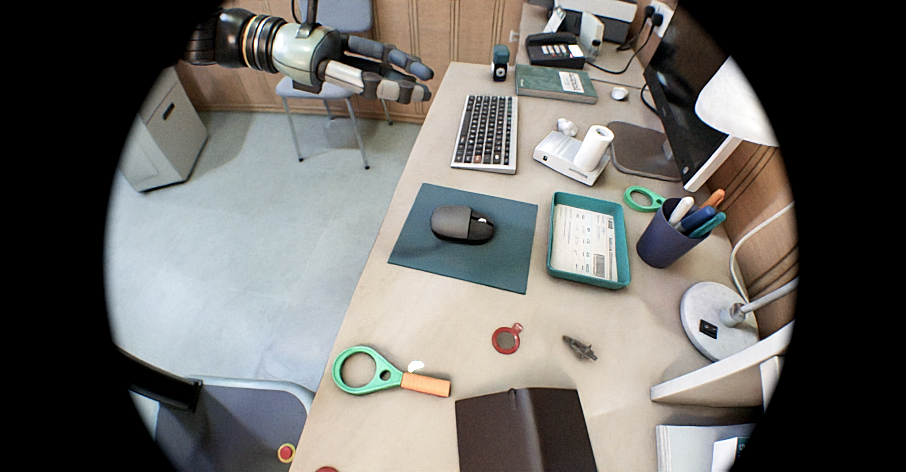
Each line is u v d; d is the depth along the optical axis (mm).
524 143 650
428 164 606
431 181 579
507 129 645
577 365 393
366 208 1538
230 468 690
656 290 457
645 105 771
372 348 402
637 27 1032
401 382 367
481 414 336
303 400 800
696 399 333
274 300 1247
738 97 197
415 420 355
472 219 479
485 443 319
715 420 348
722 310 414
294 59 263
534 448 288
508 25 1386
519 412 312
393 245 495
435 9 1378
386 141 1844
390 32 1505
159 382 655
